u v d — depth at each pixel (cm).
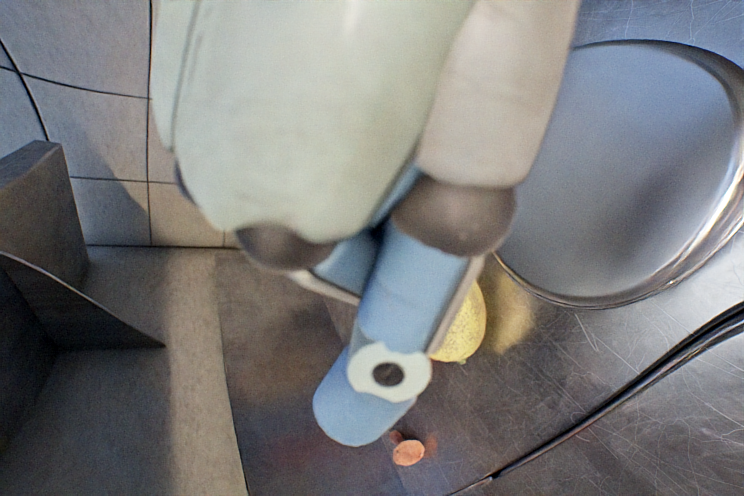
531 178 16.8
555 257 15.5
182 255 59.9
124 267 51.5
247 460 34.0
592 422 18.0
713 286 13.5
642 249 11.7
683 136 10.1
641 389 15.5
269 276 60.9
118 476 28.6
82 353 36.8
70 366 34.9
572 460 18.6
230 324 49.0
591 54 13.0
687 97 9.9
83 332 35.3
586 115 13.7
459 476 29.6
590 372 19.4
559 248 15.4
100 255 50.9
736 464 12.2
